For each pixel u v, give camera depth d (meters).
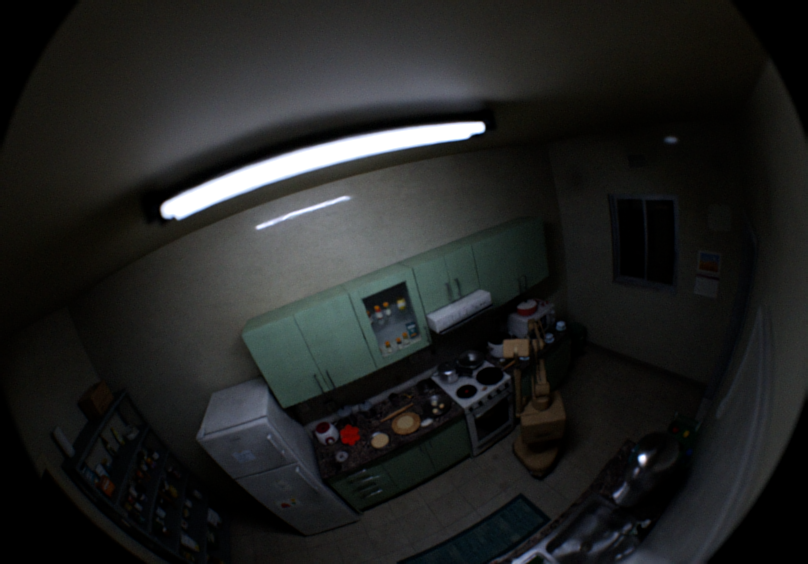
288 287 1.922
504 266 2.329
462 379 2.376
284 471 1.398
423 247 2.342
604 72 0.491
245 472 1.275
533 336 2.315
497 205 2.627
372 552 1.374
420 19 0.274
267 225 1.797
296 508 1.461
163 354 1.507
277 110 0.455
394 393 2.318
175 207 0.543
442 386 2.363
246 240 1.745
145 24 0.076
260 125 0.492
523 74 0.548
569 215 2.974
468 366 2.520
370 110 0.654
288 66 0.311
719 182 1.045
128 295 1.330
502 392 2.177
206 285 1.648
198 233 1.576
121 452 0.894
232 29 0.171
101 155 0.203
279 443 1.370
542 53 0.413
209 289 1.661
